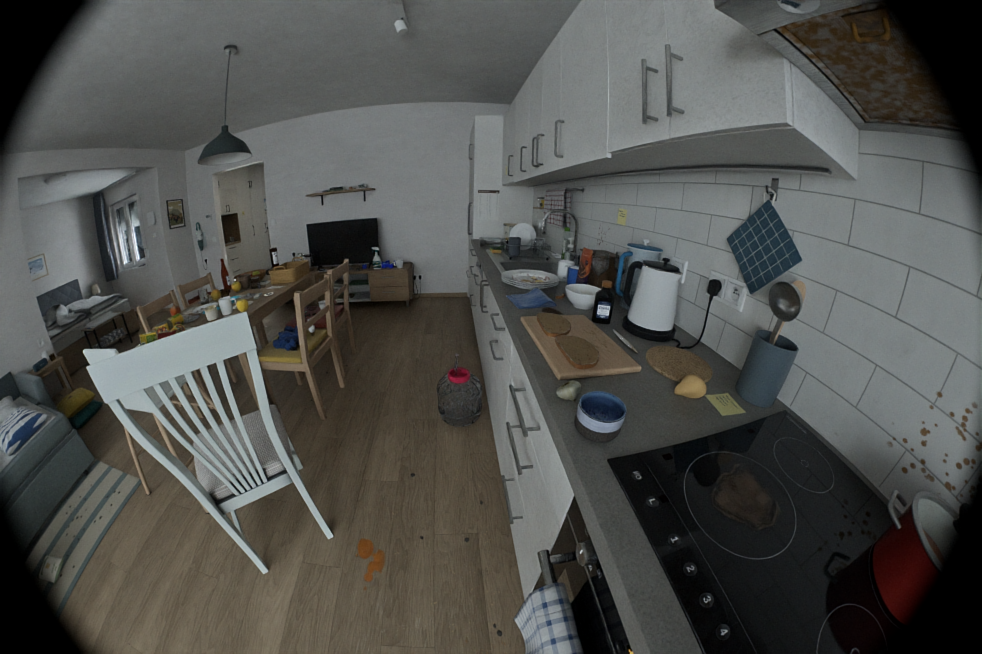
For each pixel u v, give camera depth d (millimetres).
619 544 282
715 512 290
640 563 254
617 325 914
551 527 550
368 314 3419
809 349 428
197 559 691
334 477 1313
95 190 2086
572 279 1250
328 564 883
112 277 2905
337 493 1226
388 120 3033
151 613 361
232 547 815
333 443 1535
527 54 1781
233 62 1183
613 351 714
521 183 2313
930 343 138
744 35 221
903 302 196
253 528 938
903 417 182
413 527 1111
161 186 2333
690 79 378
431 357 2523
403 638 661
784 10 101
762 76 229
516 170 2009
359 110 2922
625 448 434
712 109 355
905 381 188
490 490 1323
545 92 1220
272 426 759
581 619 346
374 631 668
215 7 583
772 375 456
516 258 1946
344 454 1469
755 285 567
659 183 949
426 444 1598
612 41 585
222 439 650
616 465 396
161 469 1031
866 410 269
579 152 954
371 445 1556
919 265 154
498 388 1341
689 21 312
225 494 717
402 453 1522
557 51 981
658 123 514
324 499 1180
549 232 2338
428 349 2655
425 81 2350
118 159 1490
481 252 2112
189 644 353
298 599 711
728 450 391
